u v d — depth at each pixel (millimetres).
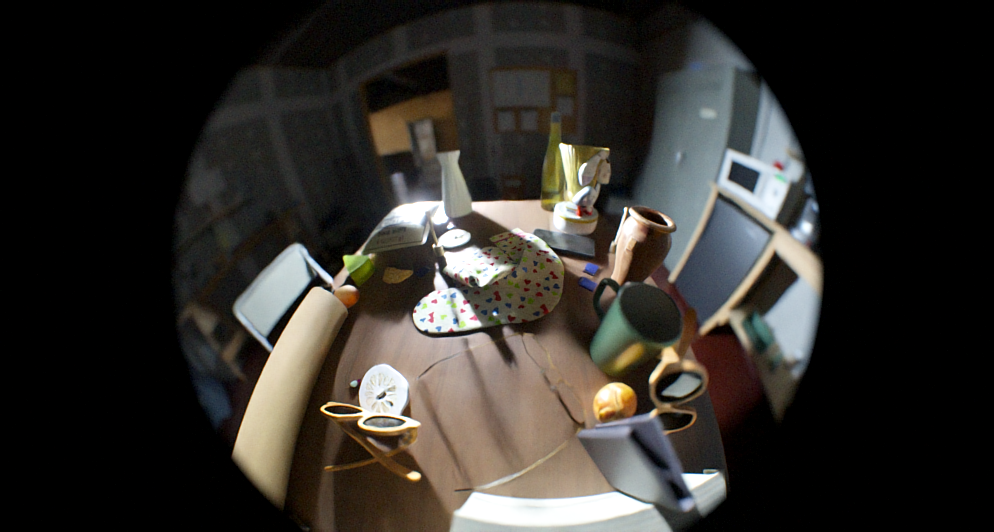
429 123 7929
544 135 2114
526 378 191
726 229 555
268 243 1206
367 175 2588
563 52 1249
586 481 87
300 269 537
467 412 163
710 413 85
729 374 445
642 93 1337
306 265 568
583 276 313
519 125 2044
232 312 637
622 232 235
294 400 105
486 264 346
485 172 2559
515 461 118
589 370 187
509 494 89
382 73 1468
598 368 186
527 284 305
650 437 61
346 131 1995
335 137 1995
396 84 4402
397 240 377
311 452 82
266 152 876
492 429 147
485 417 158
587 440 108
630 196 2314
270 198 1141
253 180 818
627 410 117
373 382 180
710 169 631
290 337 143
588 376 181
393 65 1378
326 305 211
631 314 194
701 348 670
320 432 110
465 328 249
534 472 106
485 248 399
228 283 622
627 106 1578
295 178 1476
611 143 2015
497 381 191
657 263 203
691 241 907
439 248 382
